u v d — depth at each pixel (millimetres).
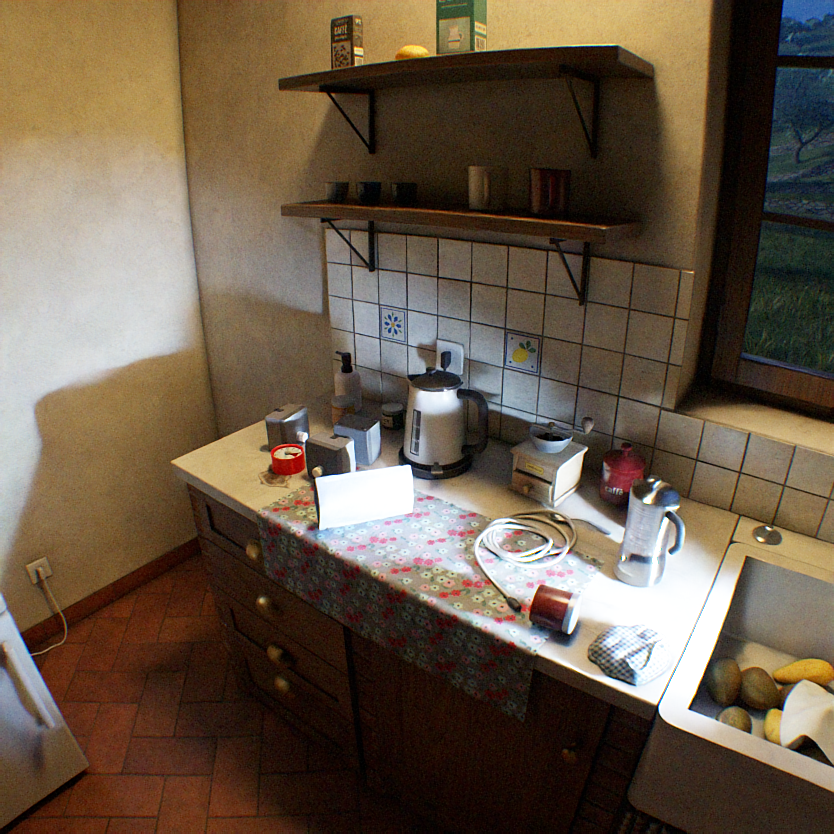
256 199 1857
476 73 1129
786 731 848
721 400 1314
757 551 1106
